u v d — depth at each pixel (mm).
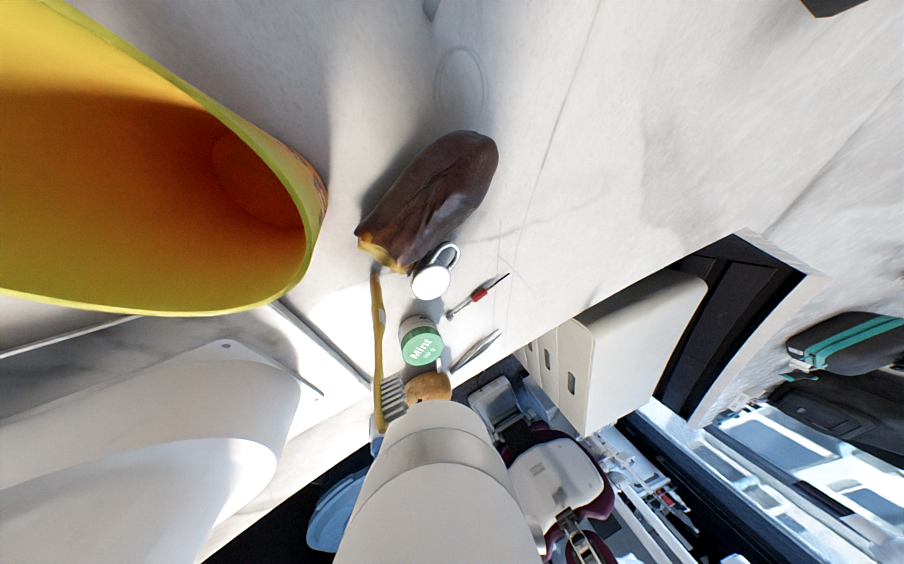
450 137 164
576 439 1556
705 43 244
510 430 1622
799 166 388
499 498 80
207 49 145
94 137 109
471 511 70
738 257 773
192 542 162
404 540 64
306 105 162
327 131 171
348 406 326
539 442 1499
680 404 1307
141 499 156
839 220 509
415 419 135
